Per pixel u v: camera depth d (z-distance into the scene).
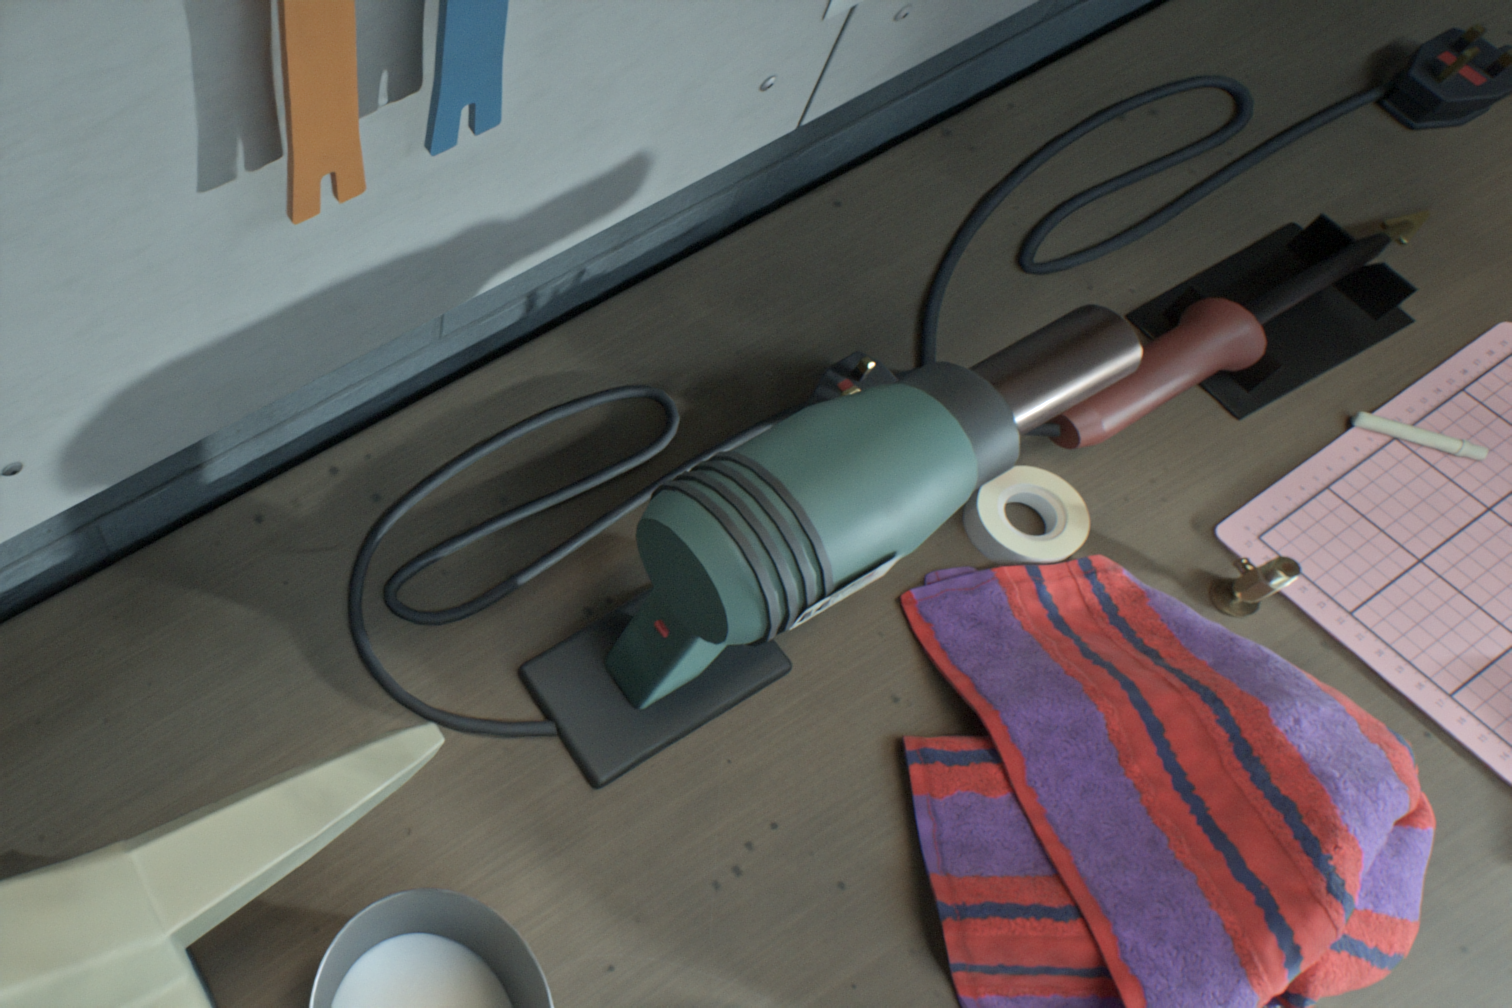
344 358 0.676
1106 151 0.884
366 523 0.774
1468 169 0.872
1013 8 0.771
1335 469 0.781
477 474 0.787
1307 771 0.648
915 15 0.713
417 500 0.775
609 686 0.718
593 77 0.592
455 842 0.694
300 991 0.665
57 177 0.460
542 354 0.824
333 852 0.693
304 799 0.382
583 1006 0.661
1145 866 0.643
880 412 0.582
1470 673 0.730
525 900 0.682
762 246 0.857
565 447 0.795
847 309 0.835
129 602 0.754
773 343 0.825
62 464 0.612
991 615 0.732
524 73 0.561
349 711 0.725
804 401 0.807
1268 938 0.615
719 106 0.677
